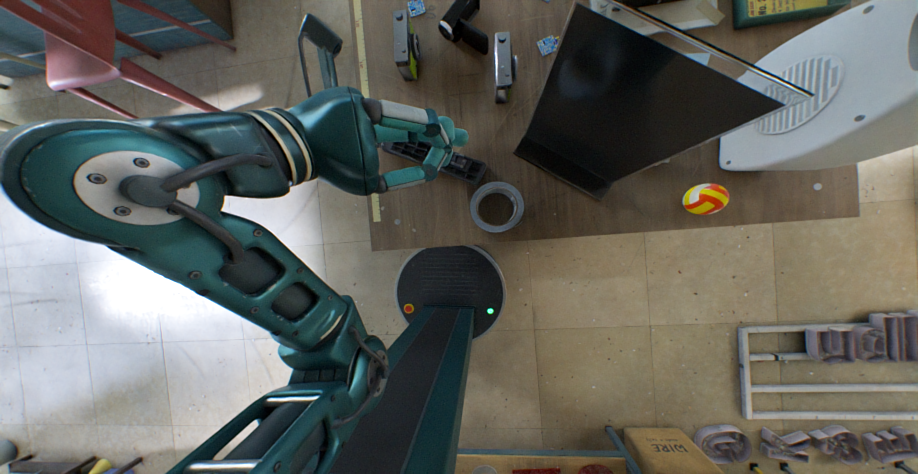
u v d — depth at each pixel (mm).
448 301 1112
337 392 223
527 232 528
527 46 515
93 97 1213
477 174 528
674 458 1098
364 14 549
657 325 1258
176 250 133
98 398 1636
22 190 95
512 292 1328
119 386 1615
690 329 1241
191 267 140
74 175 99
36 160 94
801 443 1193
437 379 543
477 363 1361
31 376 1688
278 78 1427
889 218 1136
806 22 461
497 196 532
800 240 1177
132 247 120
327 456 205
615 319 1277
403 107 200
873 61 288
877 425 1169
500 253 1327
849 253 1158
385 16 544
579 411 1312
